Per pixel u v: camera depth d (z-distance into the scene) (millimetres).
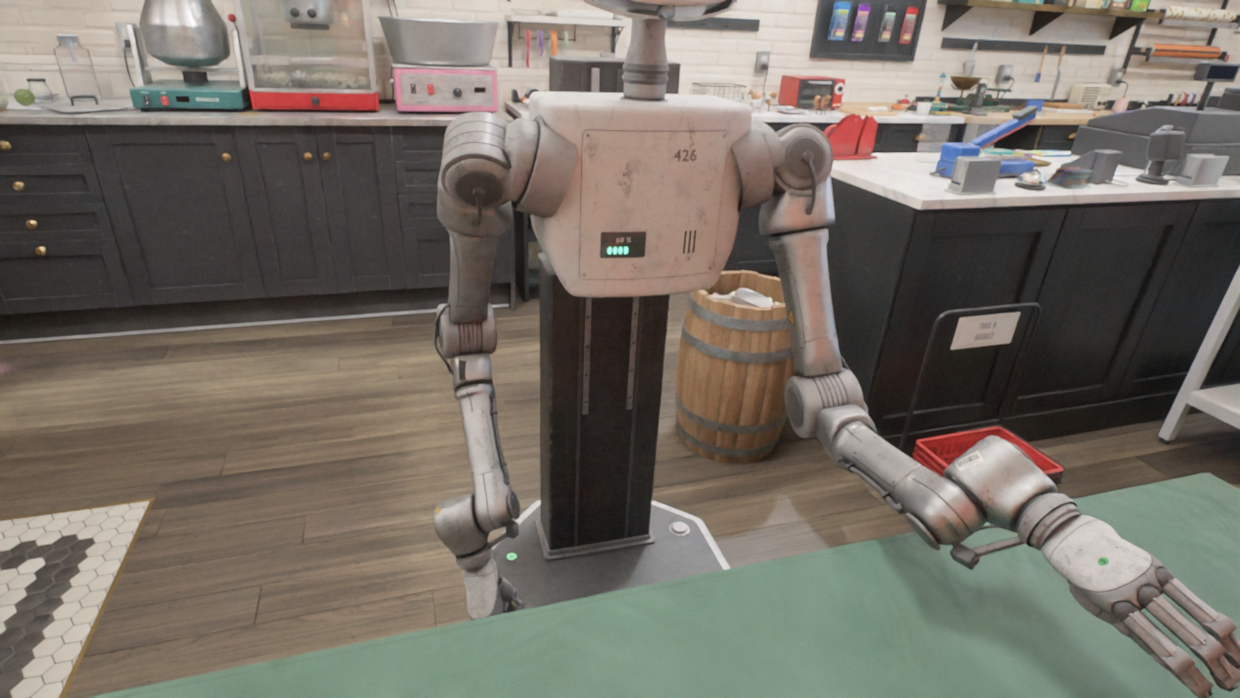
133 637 1534
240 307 2990
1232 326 2538
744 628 730
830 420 993
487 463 1166
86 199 2585
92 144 2515
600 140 912
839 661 698
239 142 2656
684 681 668
